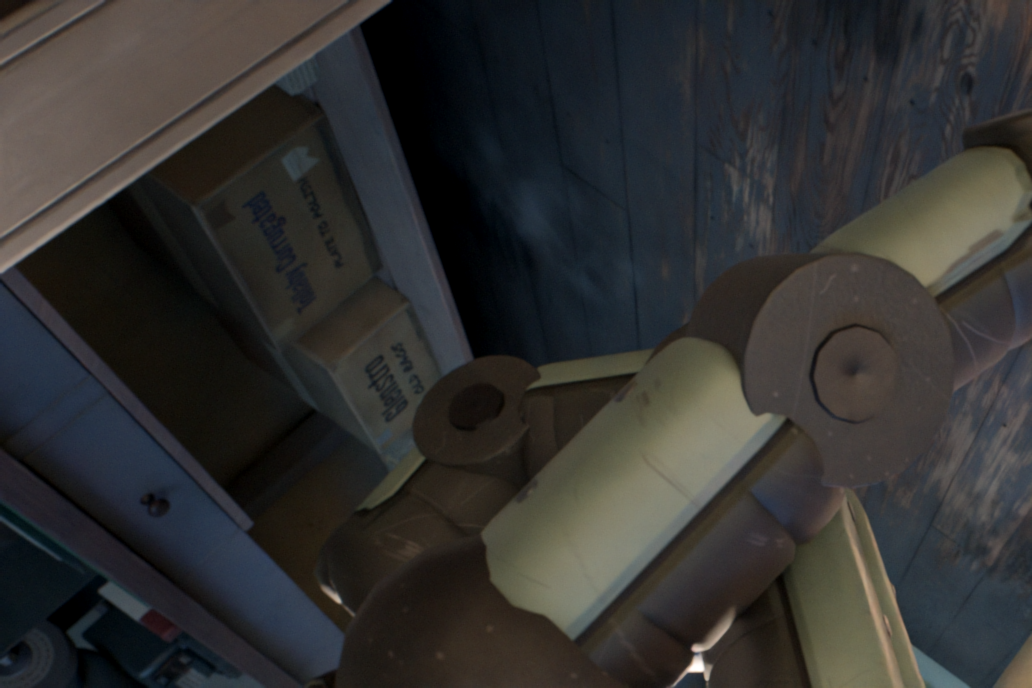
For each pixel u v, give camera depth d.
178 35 0.499
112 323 2.043
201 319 2.223
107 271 1.964
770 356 0.073
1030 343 1.386
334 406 2.044
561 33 1.448
